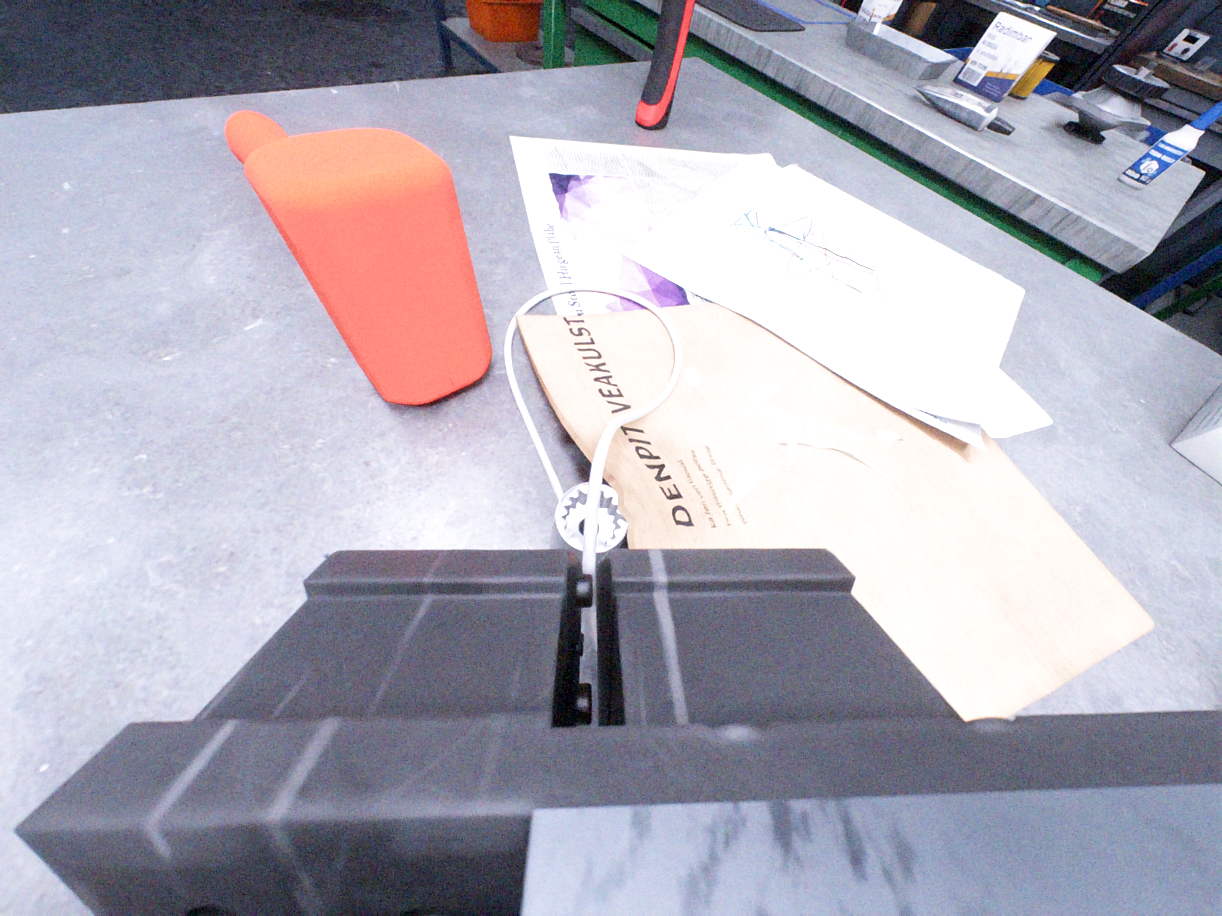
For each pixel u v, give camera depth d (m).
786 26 0.775
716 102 0.516
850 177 0.461
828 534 0.205
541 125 0.400
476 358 0.199
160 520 0.161
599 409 0.201
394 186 0.131
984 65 0.737
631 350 0.245
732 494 0.201
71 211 0.239
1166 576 0.232
